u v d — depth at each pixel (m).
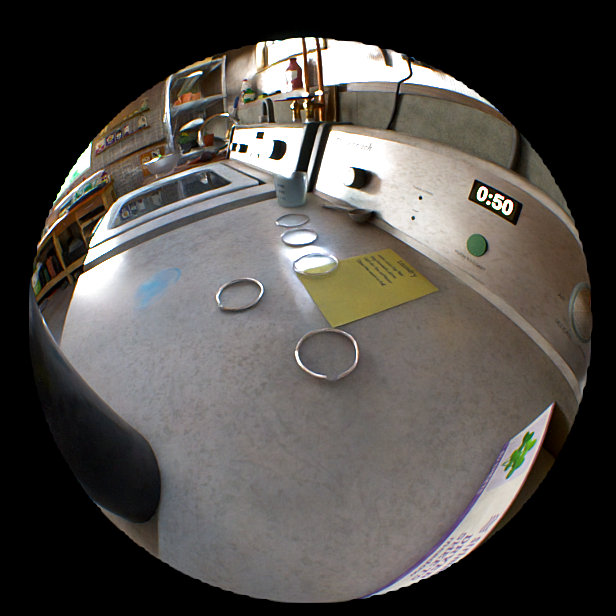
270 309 0.266
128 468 0.111
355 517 0.130
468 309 0.254
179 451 0.162
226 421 0.182
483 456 0.146
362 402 0.190
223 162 0.927
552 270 0.182
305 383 0.204
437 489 0.136
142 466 0.128
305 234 0.379
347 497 0.140
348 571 0.101
